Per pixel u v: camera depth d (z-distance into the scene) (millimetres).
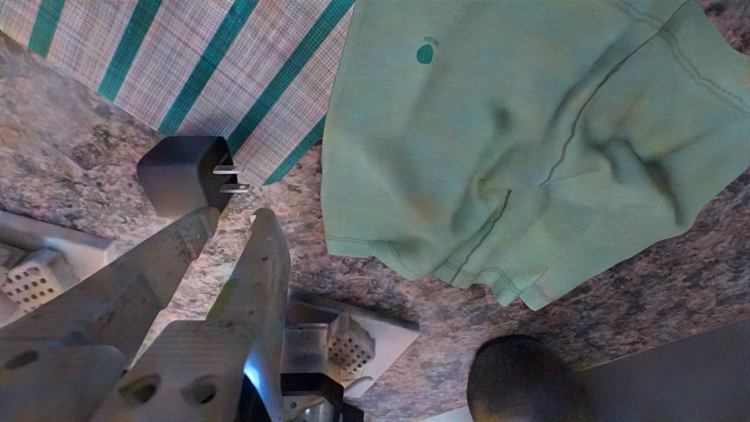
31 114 189
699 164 209
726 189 225
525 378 279
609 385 351
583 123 172
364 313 296
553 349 349
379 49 165
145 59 170
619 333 332
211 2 155
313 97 182
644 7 155
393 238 245
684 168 211
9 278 234
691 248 259
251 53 168
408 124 188
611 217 225
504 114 185
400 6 152
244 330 65
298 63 172
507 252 256
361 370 315
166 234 105
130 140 199
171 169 165
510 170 195
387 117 183
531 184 194
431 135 190
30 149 202
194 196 173
